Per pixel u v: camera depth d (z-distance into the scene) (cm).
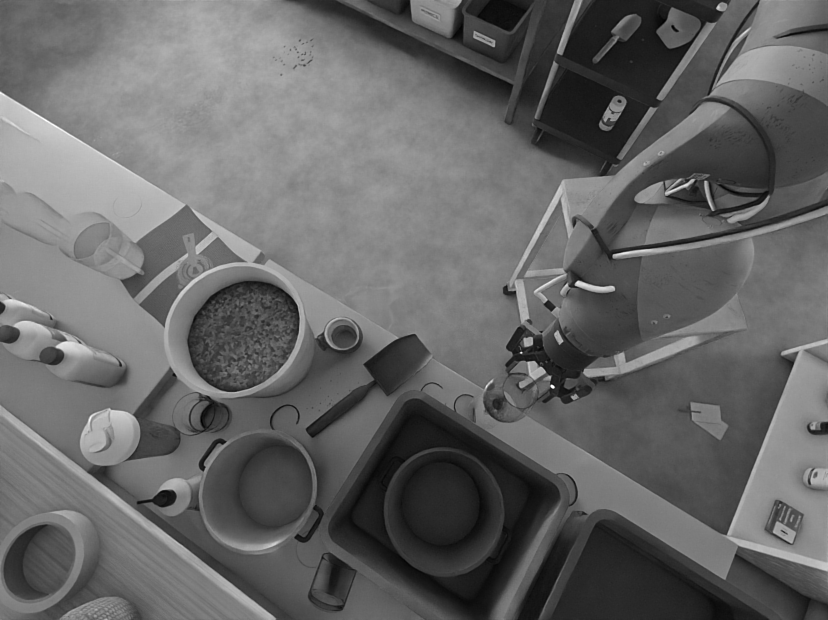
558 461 97.7
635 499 95.3
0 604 50.3
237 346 91.2
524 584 75.9
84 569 49.5
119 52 242.7
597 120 208.2
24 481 54.1
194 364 90.3
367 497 95.7
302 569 92.2
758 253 204.3
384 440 87.0
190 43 244.0
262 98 232.7
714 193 78.6
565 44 168.5
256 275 92.9
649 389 187.2
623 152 195.0
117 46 244.0
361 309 198.8
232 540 84.0
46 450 55.2
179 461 98.6
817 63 38.1
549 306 60.3
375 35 244.0
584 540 77.7
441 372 103.6
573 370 60.3
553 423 183.7
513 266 203.9
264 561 92.7
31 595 49.4
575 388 65.3
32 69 240.1
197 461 98.6
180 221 111.1
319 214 212.8
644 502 95.1
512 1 207.9
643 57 174.5
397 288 201.5
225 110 230.8
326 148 223.4
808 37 38.7
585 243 45.7
